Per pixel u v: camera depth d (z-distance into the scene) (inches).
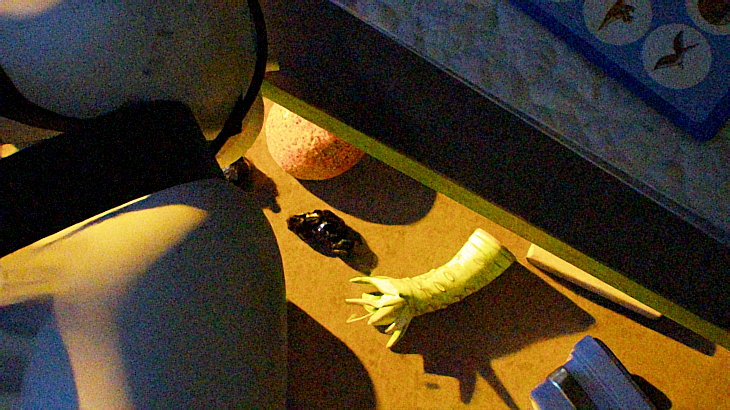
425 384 37.42
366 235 38.49
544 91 21.08
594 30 21.19
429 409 37.25
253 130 20.85
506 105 21.49
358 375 37.51
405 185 38.84
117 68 15.79
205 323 14.93
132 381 14.58
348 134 21.98
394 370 37.53
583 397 32.08
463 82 21.63
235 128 18.11
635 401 32.25
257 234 15.81
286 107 22.50
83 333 14.69
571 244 21.02
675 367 37.43
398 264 38.27
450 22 21.38
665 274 20.87
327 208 38.71
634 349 37.57
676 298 20.78
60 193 15.21
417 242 38.42
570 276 37.46
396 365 37.56
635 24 21.20
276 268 16.00
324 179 38.92
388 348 37.68
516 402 37.26
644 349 37.57
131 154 15.60
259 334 15.38
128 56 15.71
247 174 38.65
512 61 21.21
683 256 20.94
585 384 33.34
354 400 37.34
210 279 15.10
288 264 38.32
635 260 20.93
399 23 21.39
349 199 38.76
